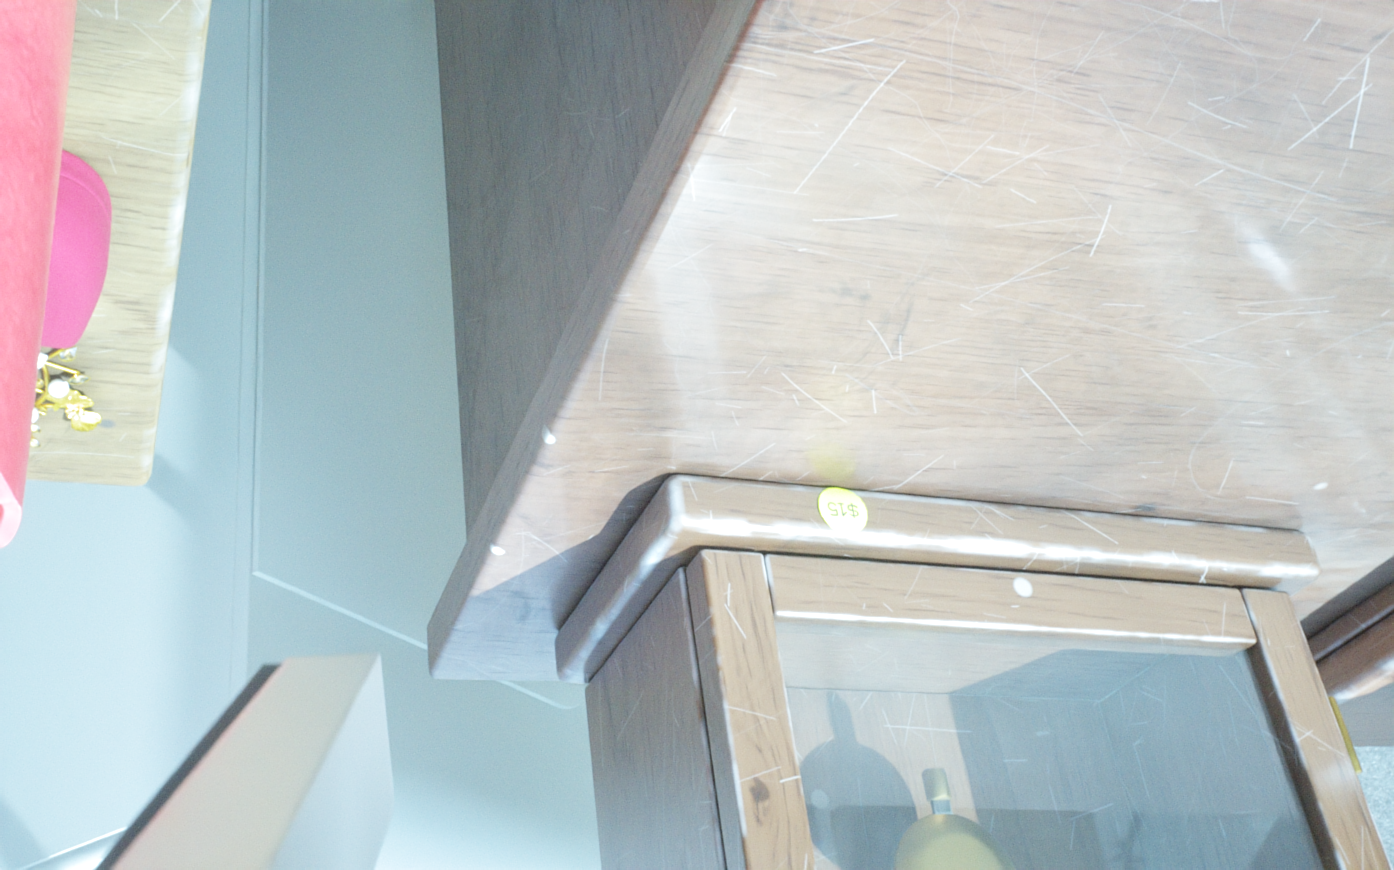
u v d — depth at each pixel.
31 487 0.814
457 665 0.643
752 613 0.521
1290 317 0.499
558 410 0.494
